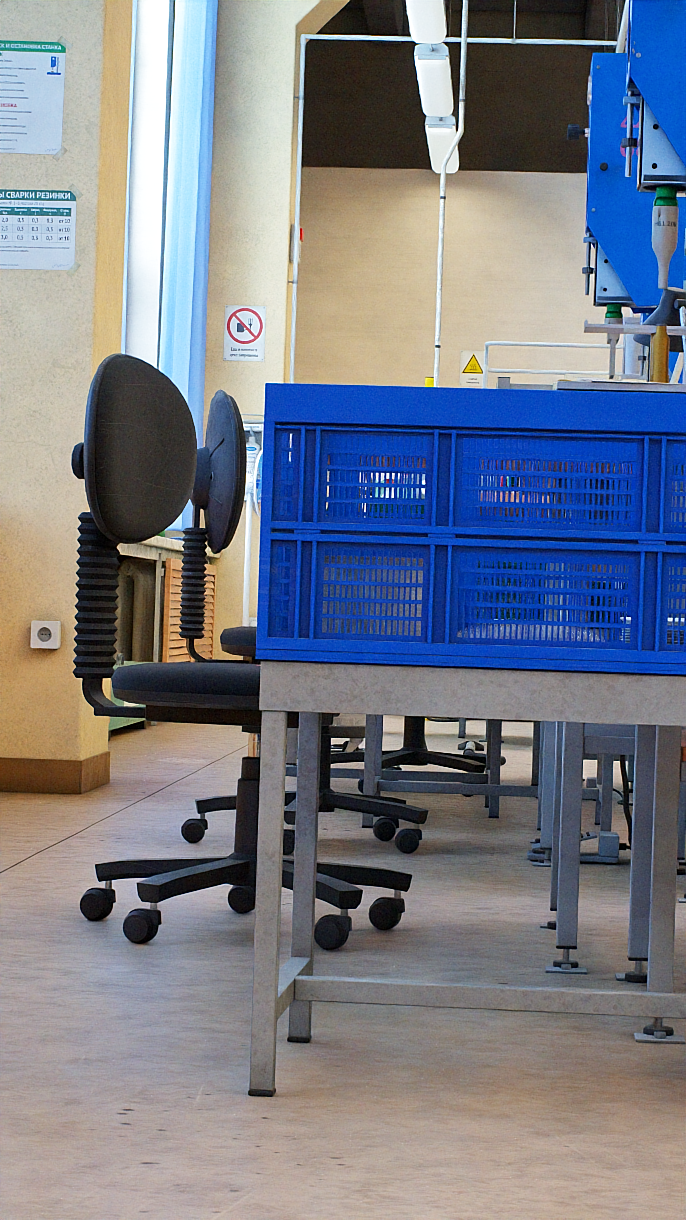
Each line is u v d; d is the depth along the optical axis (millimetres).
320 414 2813
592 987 3743
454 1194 2383
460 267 15123
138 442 4266
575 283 15085
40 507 7118
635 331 4215
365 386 2809
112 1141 2565
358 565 2816
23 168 7119
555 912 4673
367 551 3197
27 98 7118
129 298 12940
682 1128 2728
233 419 5630
